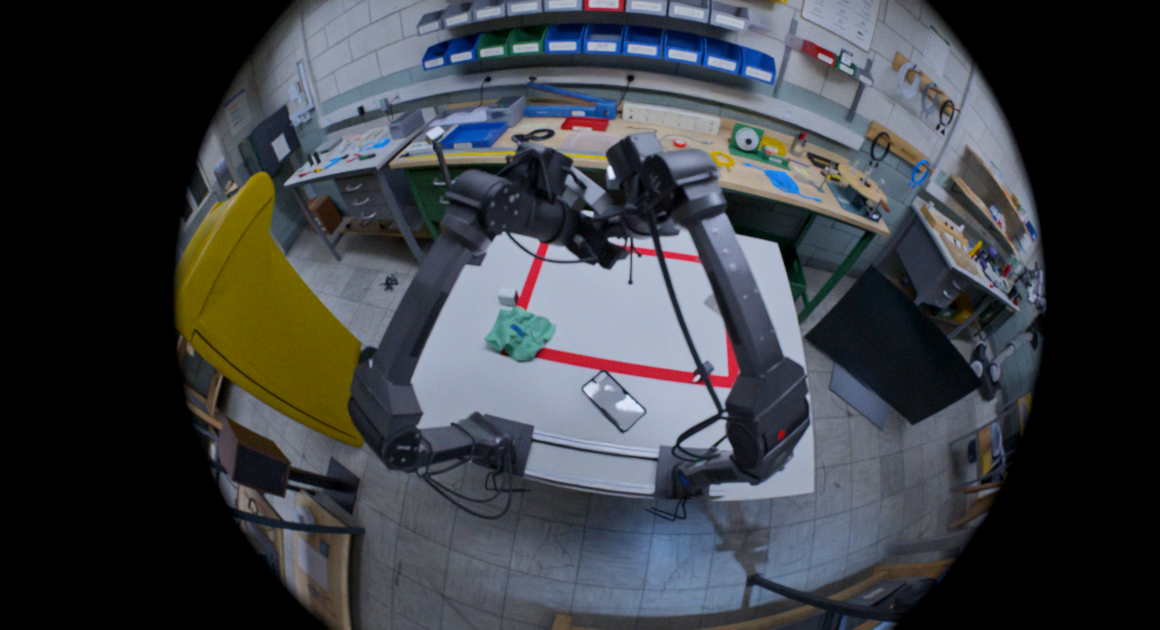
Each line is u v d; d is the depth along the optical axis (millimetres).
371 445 232
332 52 863
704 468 417
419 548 877
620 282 926
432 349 758
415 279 251
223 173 1464
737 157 1147
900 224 1477
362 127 1416
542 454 626
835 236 1755
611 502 1140
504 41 1062
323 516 717
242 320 463
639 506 1132
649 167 273
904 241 1478
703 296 911
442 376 715
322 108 1207
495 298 870
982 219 1013
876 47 667
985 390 1162
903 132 971
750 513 1088
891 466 1109
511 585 851
